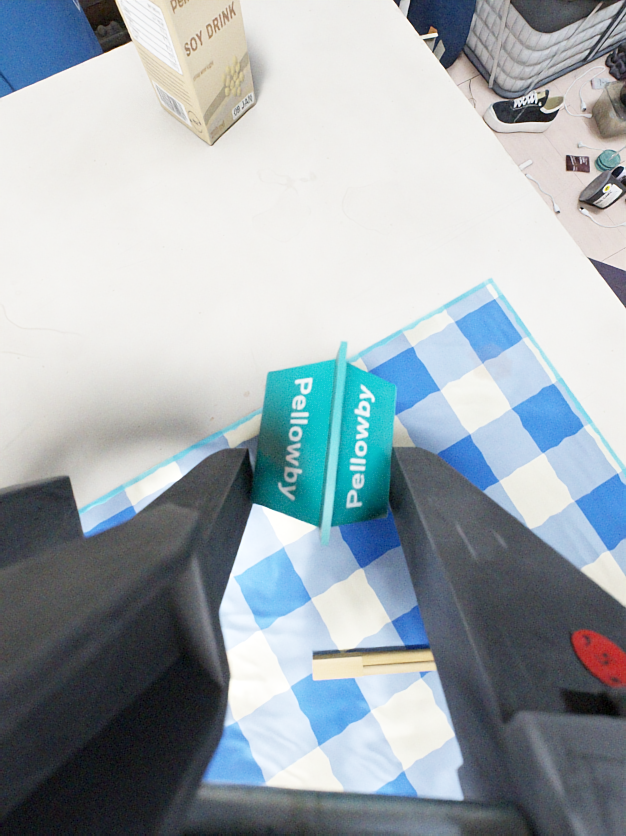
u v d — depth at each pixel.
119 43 1.078
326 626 0.160
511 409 0.178
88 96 0.206
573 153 1.043
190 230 0.193
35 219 0.193
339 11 0.219
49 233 0.191
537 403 0.179
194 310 0.185
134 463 0.172
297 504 0.084
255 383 0.180
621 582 0.166
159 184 0.197
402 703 0.156
